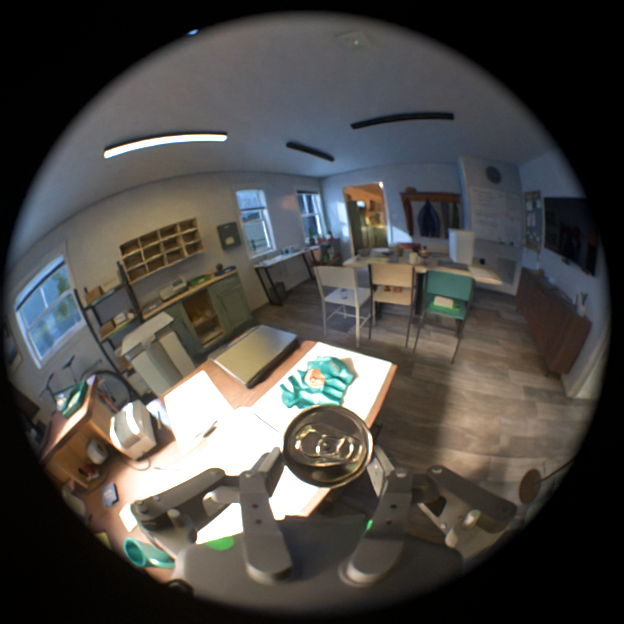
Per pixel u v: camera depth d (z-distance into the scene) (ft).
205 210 6.418
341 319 7.344
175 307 5.171
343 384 1.546
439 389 3.427
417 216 8.980
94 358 3.323
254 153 5.466
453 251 4.409
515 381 2.328
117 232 3.558
